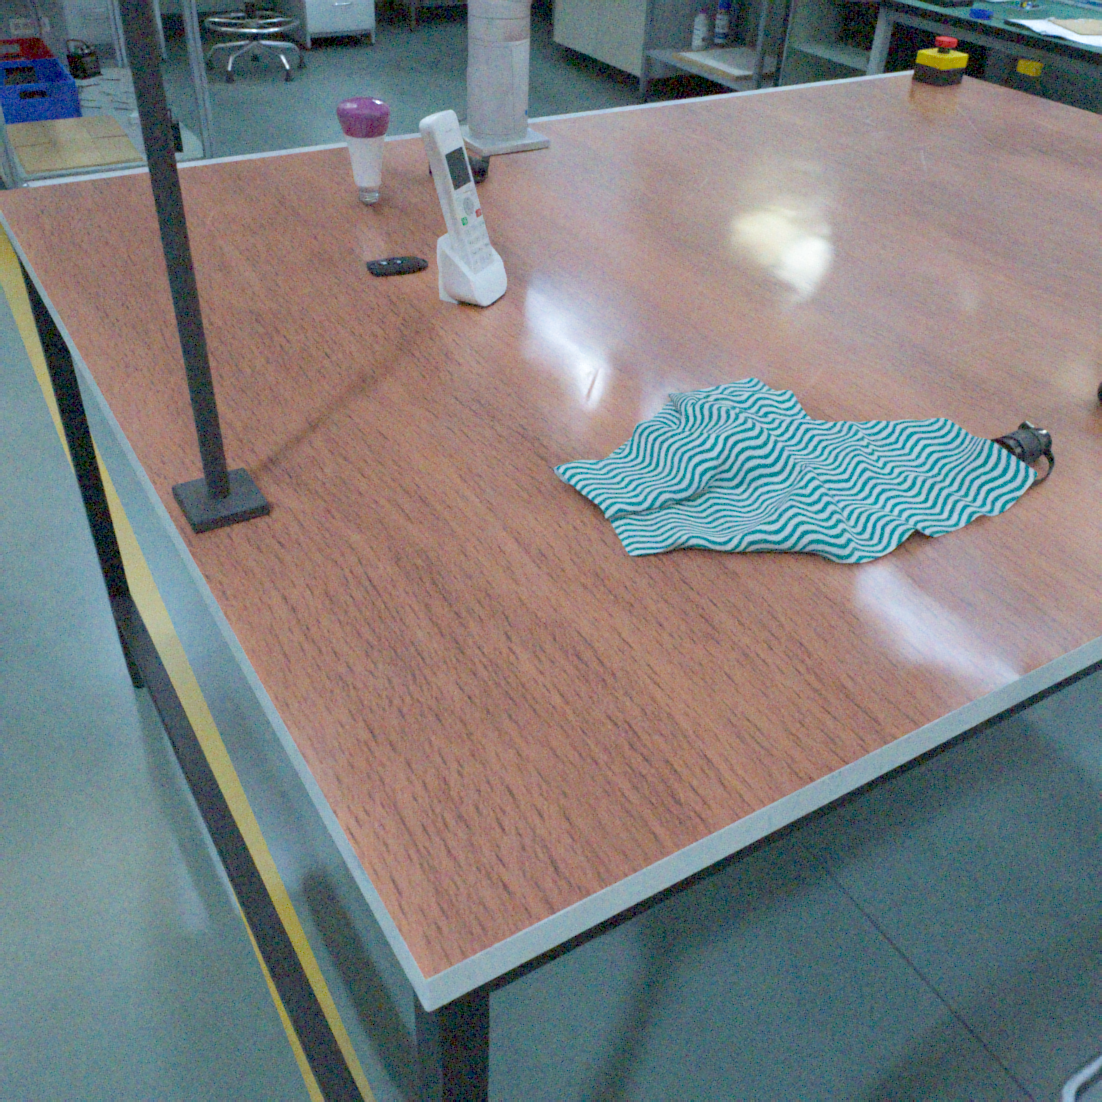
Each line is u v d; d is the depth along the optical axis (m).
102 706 1.877
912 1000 1.487
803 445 0.957
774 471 0.894
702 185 1.545
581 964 1.512
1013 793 1.796
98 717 1.856
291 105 5.018
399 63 5.762
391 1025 1.429
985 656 0.744
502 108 1.606
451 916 0.562
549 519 0.857
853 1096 1.377
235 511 0.830
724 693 0.705
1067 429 1.007
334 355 1.072
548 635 0.744
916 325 1.183
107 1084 1.353
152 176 0.692
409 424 0.969
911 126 1.843
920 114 1.909
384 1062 1.389
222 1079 1.363
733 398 0.999
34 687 1.908
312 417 0.972
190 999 1.448
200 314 0.756
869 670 0.728
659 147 1.687
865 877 1.649
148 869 1.611
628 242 1.352
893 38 3.852
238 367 1.044
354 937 1.533
